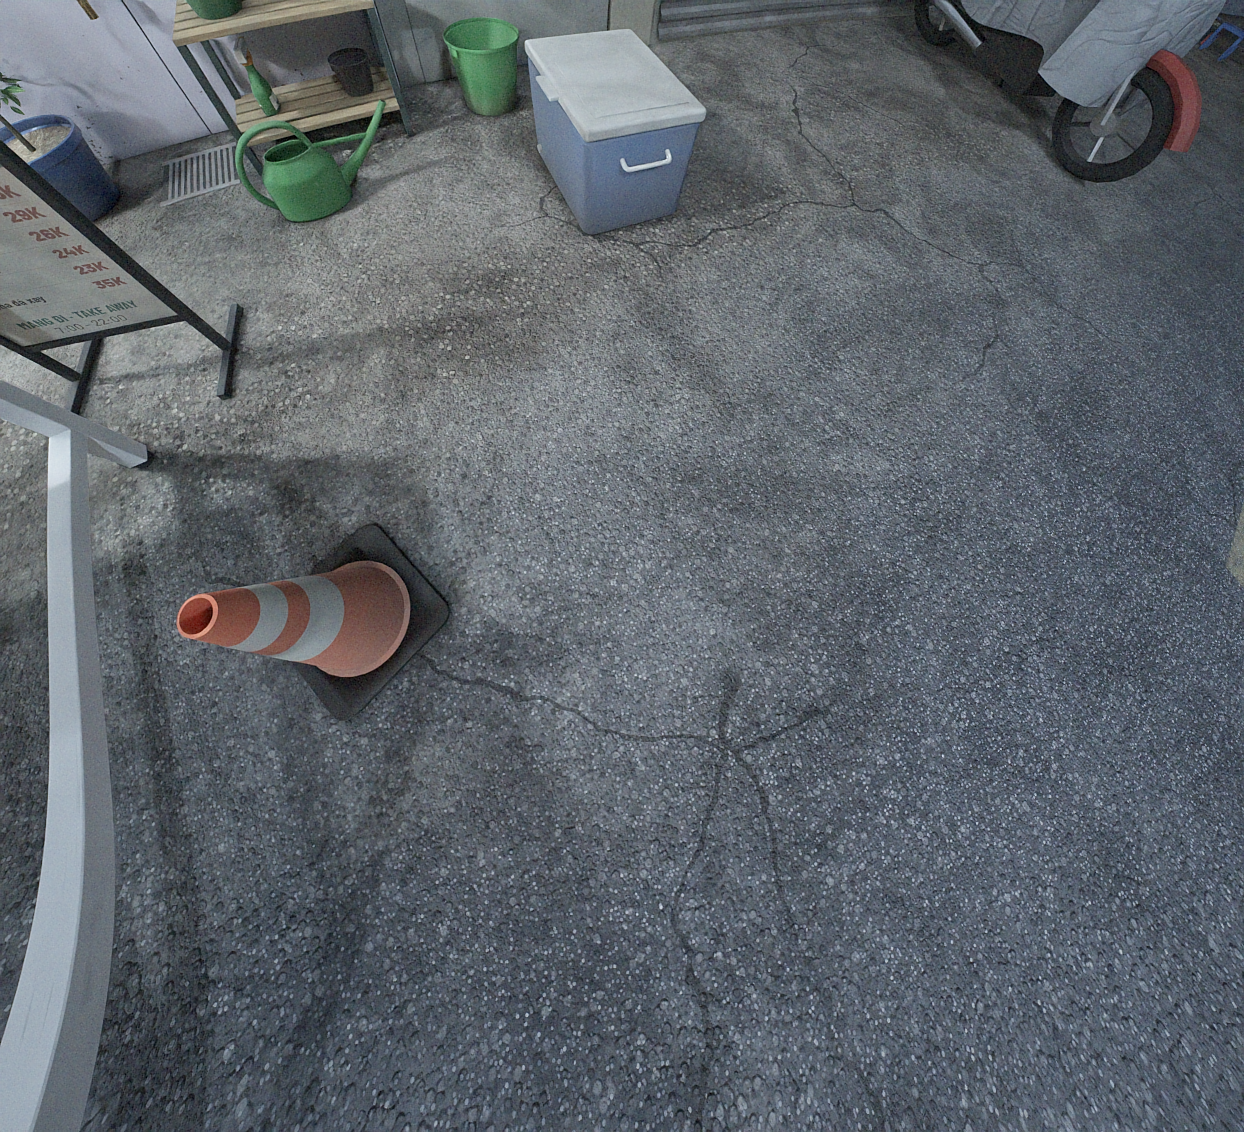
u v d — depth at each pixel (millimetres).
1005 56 2138
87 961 431
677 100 1207
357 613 698
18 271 706
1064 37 1701
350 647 690
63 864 455
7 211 623
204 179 1381
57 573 613
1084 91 1742
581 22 1912
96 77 1191
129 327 897
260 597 527
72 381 954
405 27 1583
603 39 1348
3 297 732
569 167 1324
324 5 1176
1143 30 1507
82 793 488
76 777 495
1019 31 1985
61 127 1146
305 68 1511
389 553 886
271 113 1380
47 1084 393
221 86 1407
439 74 1783
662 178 1358
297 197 1255
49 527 643
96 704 556
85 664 570
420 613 837
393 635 796
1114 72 1649
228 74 1393
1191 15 1469
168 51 1252
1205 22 1515
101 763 523
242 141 1103
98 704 559
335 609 650
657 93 1215
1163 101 1616
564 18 1861
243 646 503
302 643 587
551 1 1778
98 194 1213
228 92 1432
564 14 1847
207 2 1048
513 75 1632
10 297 738
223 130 1511
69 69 1140
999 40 2147
